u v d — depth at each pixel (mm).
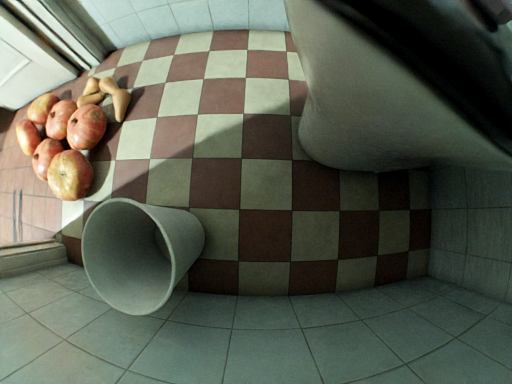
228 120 500
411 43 54
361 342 227
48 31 265
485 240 249
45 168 401
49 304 208
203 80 517
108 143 494
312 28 101
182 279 450
